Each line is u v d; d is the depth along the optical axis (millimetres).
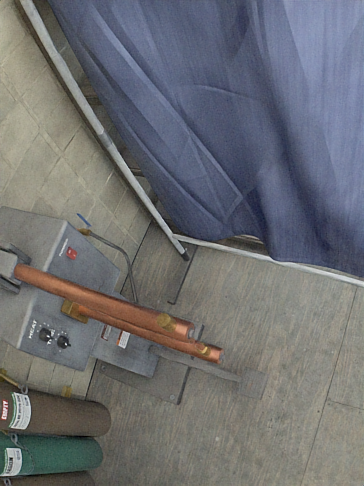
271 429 1795
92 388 1851
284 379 1865
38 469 1186
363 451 1756
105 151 1436
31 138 1032
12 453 1027
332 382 1858
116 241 1842
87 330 1128
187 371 1845
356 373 1868
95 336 1183
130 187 1723
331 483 1713
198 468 1736
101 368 1835
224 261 2051
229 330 1940
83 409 1546
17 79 832
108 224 1733
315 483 1714
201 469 1735
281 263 1706
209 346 971
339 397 1836
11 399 1032
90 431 1598
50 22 829
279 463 1745
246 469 1737
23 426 1096
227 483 1715
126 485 1699
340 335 1925
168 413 1817
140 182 1895
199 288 2008
